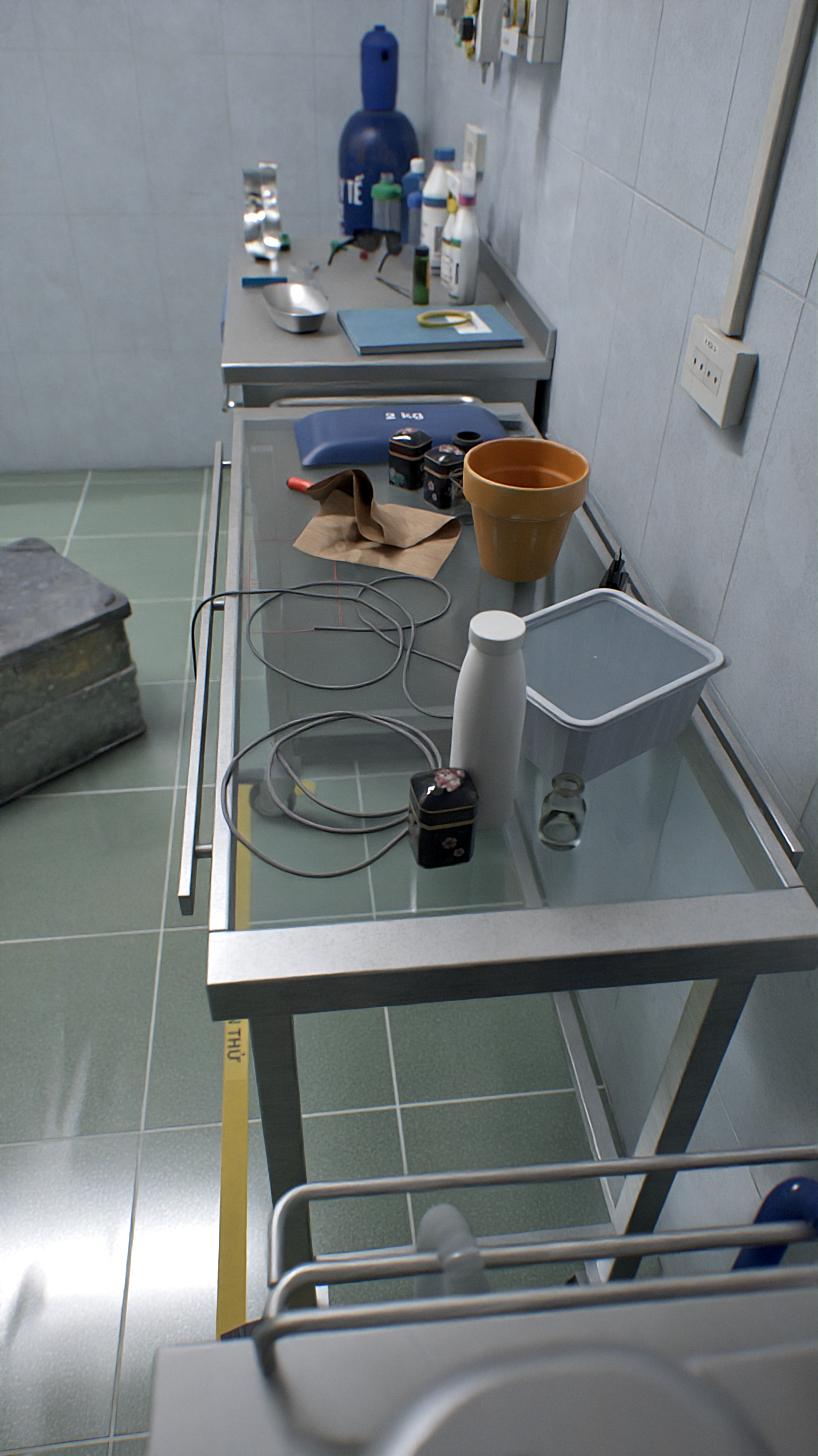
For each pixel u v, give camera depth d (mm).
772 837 811
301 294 1828
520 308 1791
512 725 740
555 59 1503
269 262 2108
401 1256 557
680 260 1108
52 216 2891
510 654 709
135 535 3018
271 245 2151
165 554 2926
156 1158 1466
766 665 957
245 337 1697
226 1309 1305
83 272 2995
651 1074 1358
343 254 2179
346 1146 1487
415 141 2617
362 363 1608
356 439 1368
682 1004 1229
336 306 1858
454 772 753
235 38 2675
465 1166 1467
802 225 849
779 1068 979
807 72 829
